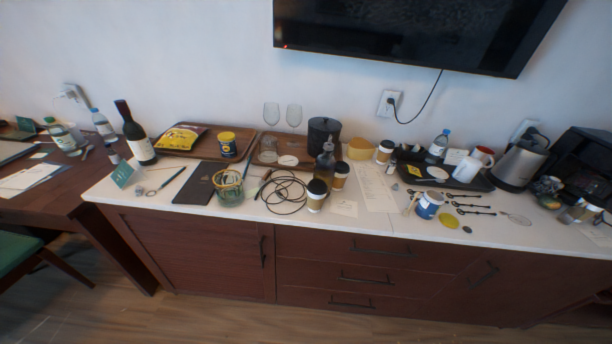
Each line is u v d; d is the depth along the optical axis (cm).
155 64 90.1
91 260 127.6
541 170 86.3
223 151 82.4
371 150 92.8
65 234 139.2
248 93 95.7
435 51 74.5
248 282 97.6
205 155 84.8
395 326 116.7
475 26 69.1
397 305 101.9
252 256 81.6
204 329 106.6
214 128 103.2
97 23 81.6
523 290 85.0
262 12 76.5
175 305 113.7
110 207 67.3
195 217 67.6
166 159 80.9
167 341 101.1
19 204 68.8
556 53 78.2
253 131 103.2
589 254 65.0
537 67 81.6
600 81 82.9
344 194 75.3
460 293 89.9
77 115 108.3
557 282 79.5
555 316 106.6
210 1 75.3
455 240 64.4
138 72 92.7
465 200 79.7
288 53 84.5
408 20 69.4
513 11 66.0
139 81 95.2
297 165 85.5
